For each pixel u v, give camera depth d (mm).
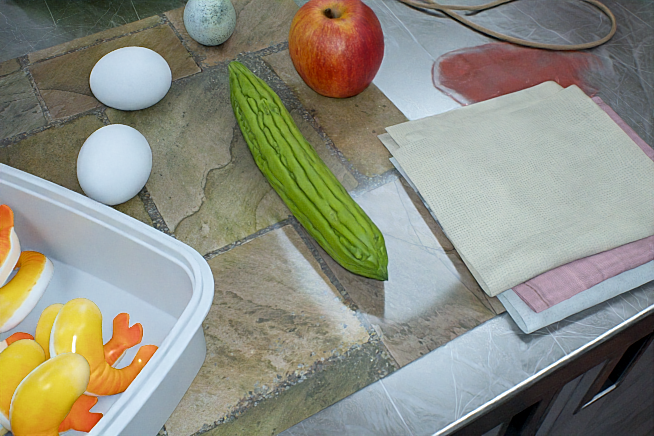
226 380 346
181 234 410
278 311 373
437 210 408
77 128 474
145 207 425
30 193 351
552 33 543
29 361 327
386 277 361
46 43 543
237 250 401
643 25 549
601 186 416
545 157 433
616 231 383
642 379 647
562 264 373
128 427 292
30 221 375
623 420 770
